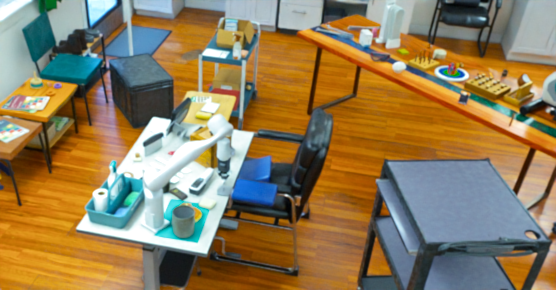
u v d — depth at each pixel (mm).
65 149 4995
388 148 5205
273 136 4025
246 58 4999
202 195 3349
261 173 3795
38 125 4418
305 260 4012
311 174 3474
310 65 6532
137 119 5265
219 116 2885
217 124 2873
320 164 3428
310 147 3412
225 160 3315
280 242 4150
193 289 3757
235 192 3313
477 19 6589
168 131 3750
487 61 6777
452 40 7246
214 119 2874
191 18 7530
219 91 5421
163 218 3082
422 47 5125
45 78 5129
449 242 2621
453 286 2943
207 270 3899
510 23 6934
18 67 5161
